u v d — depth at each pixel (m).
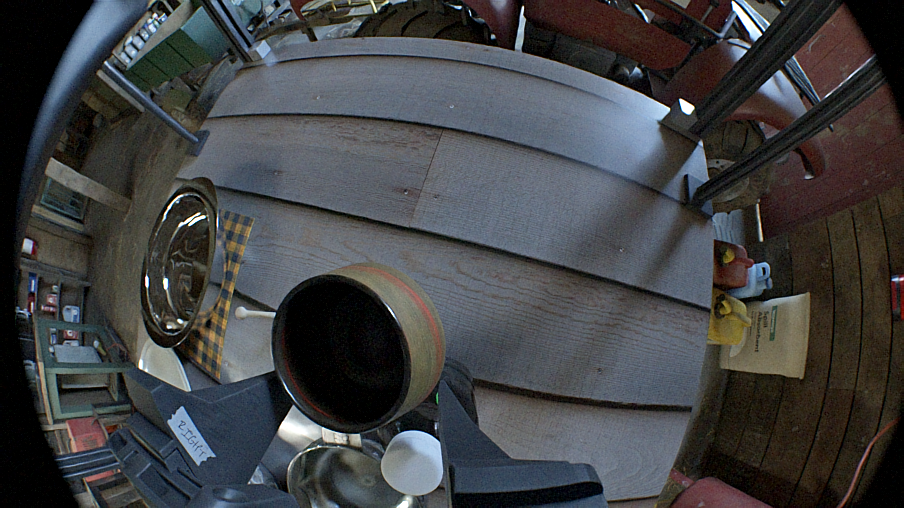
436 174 0.338
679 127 0.370
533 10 0.634
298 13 0.483
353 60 0.384
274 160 0.344
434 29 0.572
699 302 0.312
